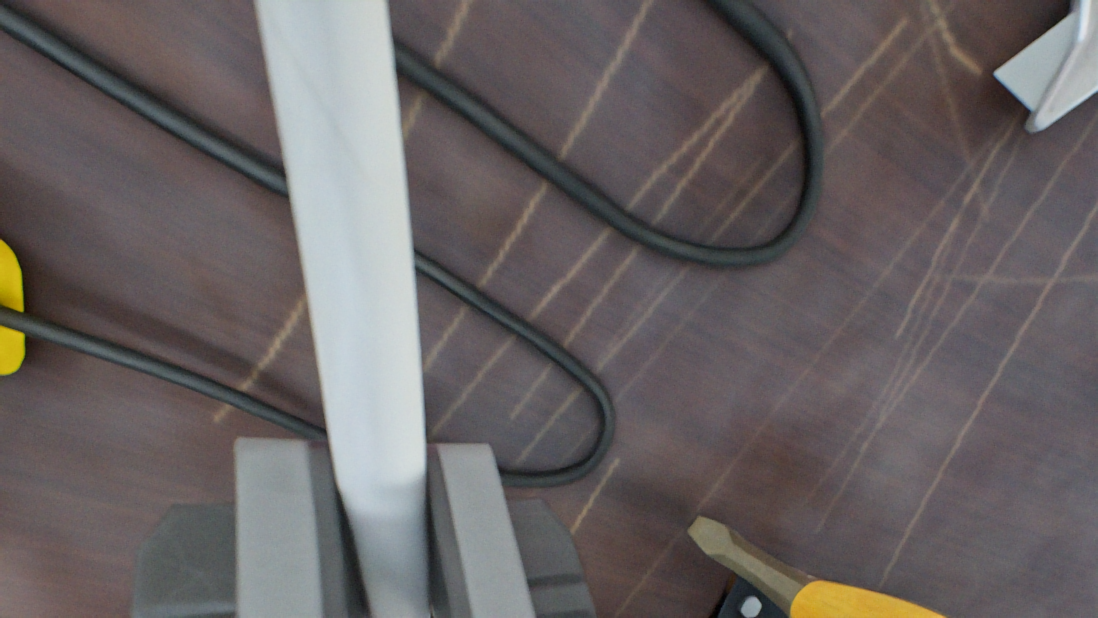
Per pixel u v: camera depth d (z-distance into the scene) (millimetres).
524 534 58
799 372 268
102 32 182
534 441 248
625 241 228
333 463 55
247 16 186
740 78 220
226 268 203
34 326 184
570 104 210
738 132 226
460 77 200
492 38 199
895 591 337
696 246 231
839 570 320
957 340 283
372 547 54
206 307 206
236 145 194
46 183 190
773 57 218
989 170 256
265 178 194
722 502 284
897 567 330
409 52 192
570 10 202
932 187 252
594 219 223
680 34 211
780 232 242
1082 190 270
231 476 226
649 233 225
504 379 235
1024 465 323
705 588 302
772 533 299
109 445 215
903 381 284
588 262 228
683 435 265
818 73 227
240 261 203
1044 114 241
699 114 220
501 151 209
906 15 228
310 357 217
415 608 65
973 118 247
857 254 254
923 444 301
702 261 234
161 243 198
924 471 308
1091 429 324
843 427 285
